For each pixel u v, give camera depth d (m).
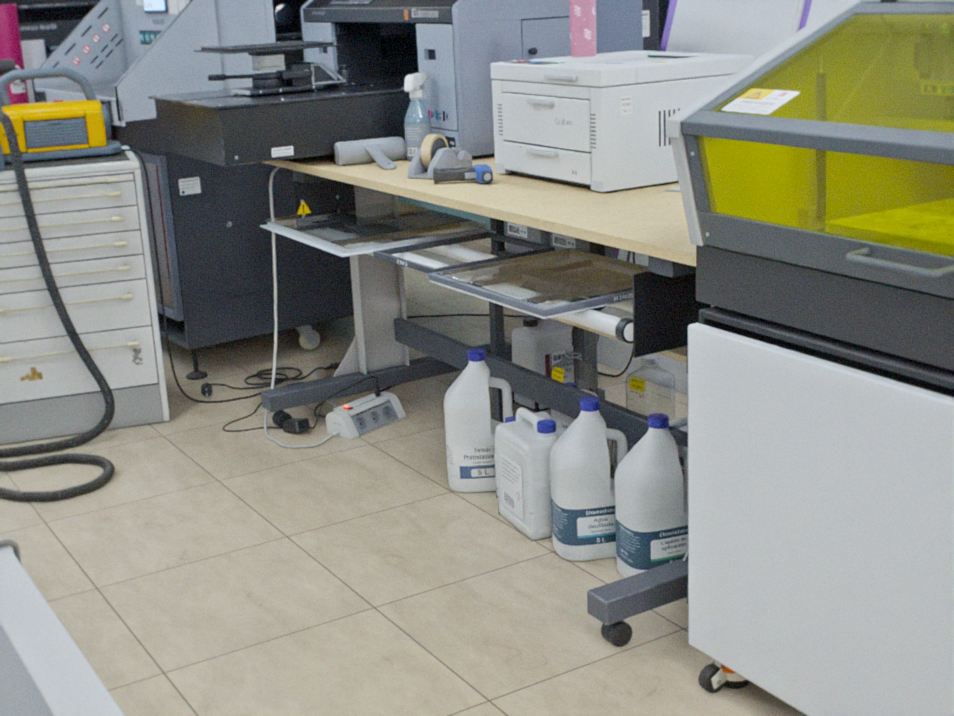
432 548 3.000
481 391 3.251
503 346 3.657
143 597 2.825
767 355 2.045
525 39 3.551
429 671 2.469
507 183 3.132
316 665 2.510
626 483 2.729
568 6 3.600
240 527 3.166
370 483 3.404
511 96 3.145
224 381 4.343
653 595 2.521
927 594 1.854
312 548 3.030
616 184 2.922
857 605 1.978
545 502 2.992
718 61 3.000
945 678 1.854
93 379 3.853
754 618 2.191
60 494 3.375
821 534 2.016
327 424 3.778
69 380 3.831
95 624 2.714
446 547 3.002
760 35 3.910
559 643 2.550
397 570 2.897
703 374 2.187
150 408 3.933
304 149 3.530
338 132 3.572
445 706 2.348
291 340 4.804
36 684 0.853
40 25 5.796
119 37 4.812
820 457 1.987
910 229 1.873
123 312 3.832
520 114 3.127
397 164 3.539
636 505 2.718
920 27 2.245
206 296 4.325
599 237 2.502
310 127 3.526
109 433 3.884
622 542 2.785
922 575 1.855
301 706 2.370
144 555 3.034
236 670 2.505
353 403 3.834
